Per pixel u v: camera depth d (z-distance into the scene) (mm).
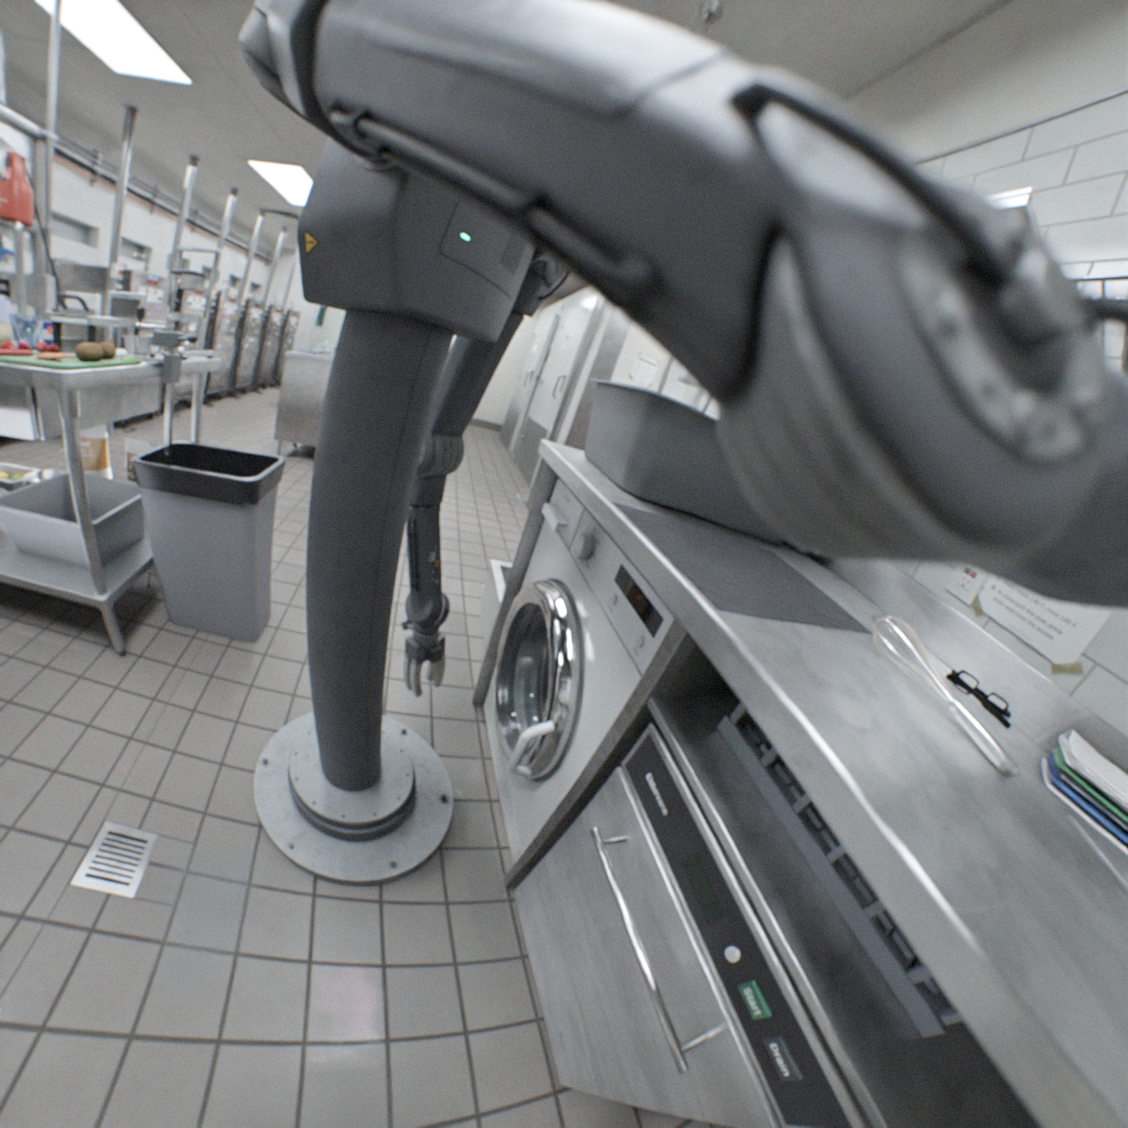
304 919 506
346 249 270
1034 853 124
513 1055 392
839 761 191
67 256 1301
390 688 1236
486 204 100
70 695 567
